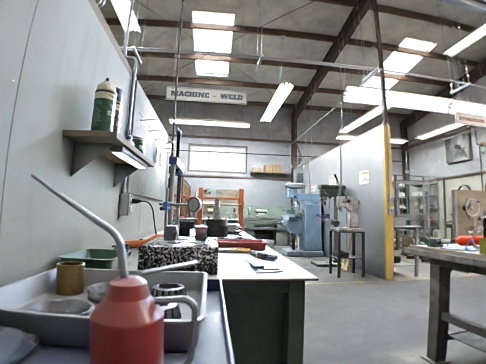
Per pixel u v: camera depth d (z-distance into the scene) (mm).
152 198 2027
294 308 807
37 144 663
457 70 7814
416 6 5749
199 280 690
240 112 10306
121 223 1379
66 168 819
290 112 10511
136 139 1242
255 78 8690
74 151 855
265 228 9024
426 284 4043
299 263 5912
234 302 841
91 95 967
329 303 3247
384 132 4705
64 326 364
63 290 585
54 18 681
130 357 262
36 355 331
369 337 2281
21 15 546
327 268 5413
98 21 964
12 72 545
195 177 9843
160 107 9996
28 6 565
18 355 293
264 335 839
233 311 838
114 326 263
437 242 1901
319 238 7020
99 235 1098
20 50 563
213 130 10118
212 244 895
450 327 2374
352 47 7223
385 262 4488
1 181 536
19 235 600
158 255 800
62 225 804
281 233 9142
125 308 277
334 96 9613
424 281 4239
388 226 4521
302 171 8990
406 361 1835
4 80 523
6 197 554
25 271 620
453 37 6535
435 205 9107
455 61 7204
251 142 10211
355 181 5622
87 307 480
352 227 4875
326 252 6882
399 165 10756
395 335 2294
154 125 1973
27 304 504
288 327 800
